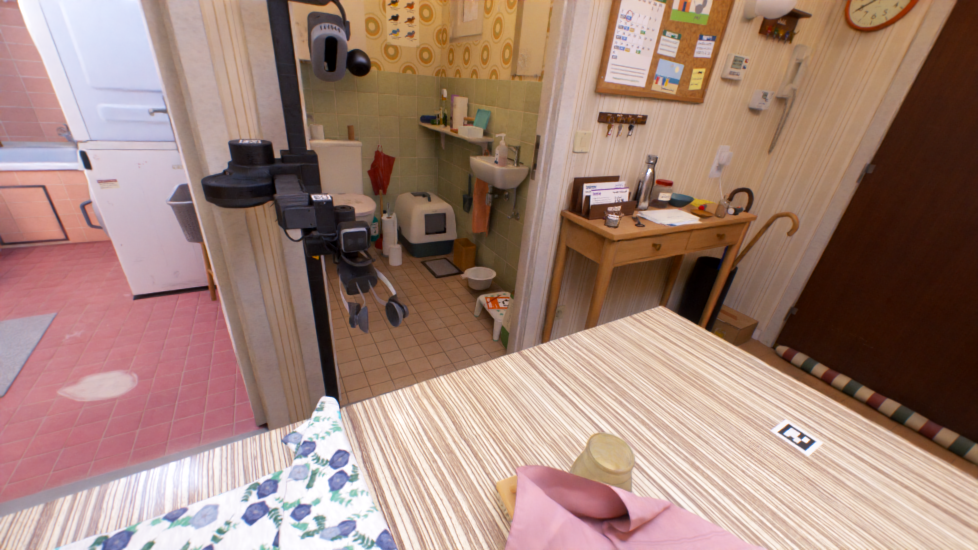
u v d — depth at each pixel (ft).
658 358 2.836
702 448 2.119
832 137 6.138
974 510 1.909
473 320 7.419
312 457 1.823
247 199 2.519
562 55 4.158
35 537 1.473
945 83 5.052
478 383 2.440
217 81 2.876
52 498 3.838
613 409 2.331
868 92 5.698
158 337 6.206
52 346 5.819
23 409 4.766
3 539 1.458
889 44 5.436
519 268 5.599
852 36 5.754
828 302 6.521
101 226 6.671
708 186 6.411
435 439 2.029
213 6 2.690
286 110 2.713
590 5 4.011
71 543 1.455
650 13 4.354
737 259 6.425
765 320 7.438
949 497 1.965
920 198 5.407
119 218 6.491
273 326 3.920
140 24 5.621
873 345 6.097
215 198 2.470
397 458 1.908
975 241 5.039
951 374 5.411
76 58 5.479
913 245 5.539
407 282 8.598
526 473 1.725
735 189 6.732
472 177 9.085
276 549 1.488
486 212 8.647
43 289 7.176
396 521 1.635
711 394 2.526
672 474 1.954
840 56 5.905
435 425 2.112
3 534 1.473
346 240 2.133
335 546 1.429
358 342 6.512
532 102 6.675
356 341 6.533
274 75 2.991
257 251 3.533
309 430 1.949
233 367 5.728
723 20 4.918
